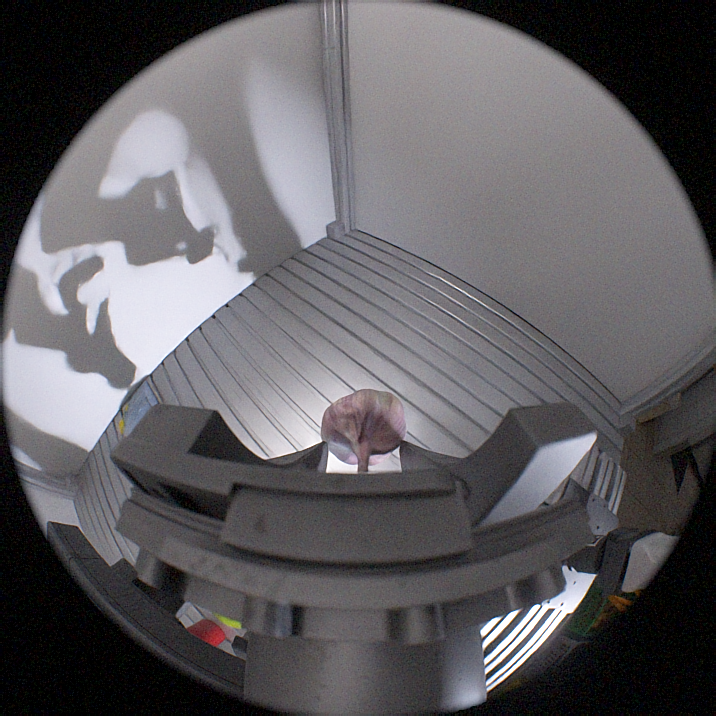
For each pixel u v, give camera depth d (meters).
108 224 0.181
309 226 0.553
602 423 0.327
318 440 0.345
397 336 0.438
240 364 0.413
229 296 0.494
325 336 0.441
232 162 0.295
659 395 0.214
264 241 0.479
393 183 0.445
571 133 0.139
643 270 0.181
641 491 0.710
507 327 0.450
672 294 0.143
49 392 0.166
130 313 0.303
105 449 0.302
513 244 0.368
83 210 0.124
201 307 0.445
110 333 0.279
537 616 0.137
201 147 0.229
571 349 0.404
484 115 0.213
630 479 0.793
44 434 0.151
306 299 0.491
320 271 0.538
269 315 0.471
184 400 0.374
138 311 0.317
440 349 0.435
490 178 0.303
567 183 0.209
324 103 0.312
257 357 0.420
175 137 0.179
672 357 0.181
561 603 0.130
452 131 0.273
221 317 0.474
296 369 0.406
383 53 0.179
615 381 0.337
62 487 0.178
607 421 0.333
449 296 0.492
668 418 0.779
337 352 0.423
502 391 0.383
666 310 0.167
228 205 0.353
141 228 0.240
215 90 0.156
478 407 0.366
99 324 0.249
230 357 0.421
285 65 0.185
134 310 0.308
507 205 0.320
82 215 0.127
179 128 0.171
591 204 0.200
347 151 0.425
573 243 0.272
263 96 0.224
